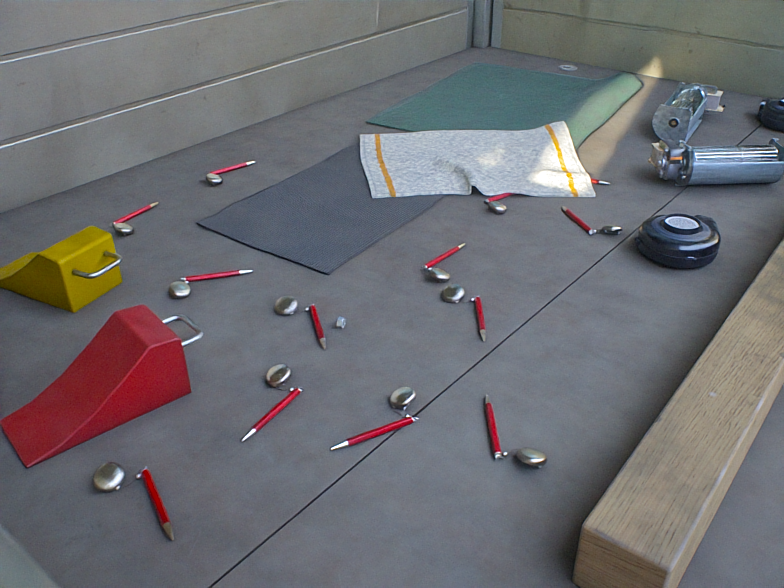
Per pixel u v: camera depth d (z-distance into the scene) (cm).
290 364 97.9
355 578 70.1
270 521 76.0
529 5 221.0
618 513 66.2
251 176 150.2
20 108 133.5
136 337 88.2
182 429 87.6
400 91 196.6
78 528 75.4
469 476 80.9
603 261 120.0
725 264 118.9
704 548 72.7
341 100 190.7
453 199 140.2
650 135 167.7
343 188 143.8
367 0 192.2
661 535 64.1
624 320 105.9
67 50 136.6
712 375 82.5
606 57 212.5
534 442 85.3
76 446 85.4
